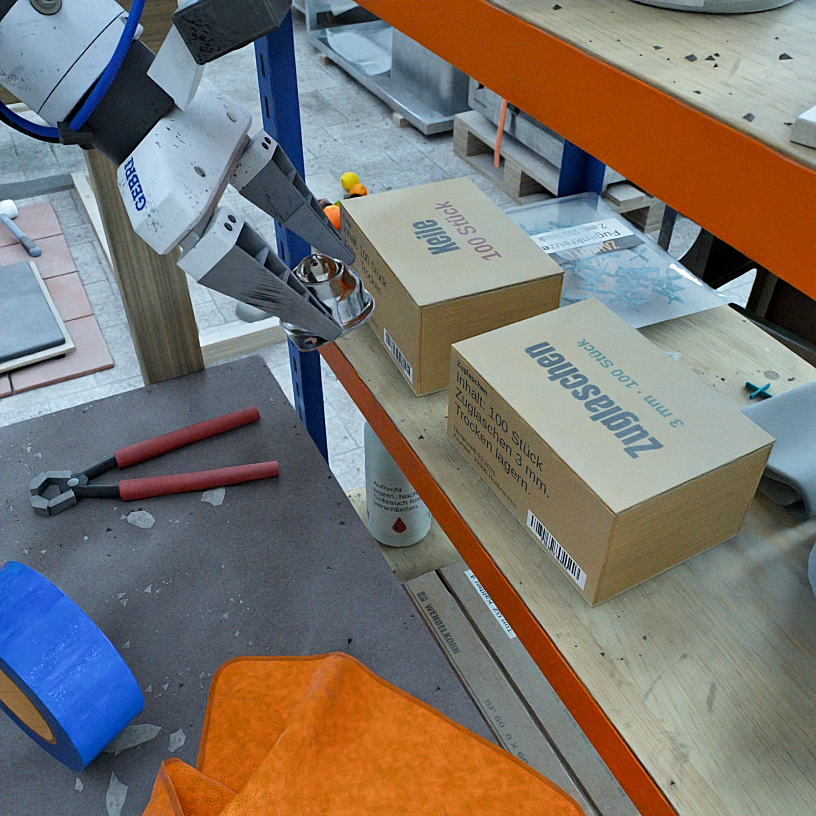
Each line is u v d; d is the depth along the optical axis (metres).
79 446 0.782
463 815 0.527
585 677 0.550
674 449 0.567
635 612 0.588
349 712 0.576
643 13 0.395
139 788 0.543
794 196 0.283
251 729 0.570
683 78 0.331
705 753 0.511
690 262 1.561
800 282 0.292
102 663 0.496
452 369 0.668
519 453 0.612
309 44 4.030
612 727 0.526
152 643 0.624
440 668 0.608
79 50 0.362
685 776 0.500
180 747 0.563
